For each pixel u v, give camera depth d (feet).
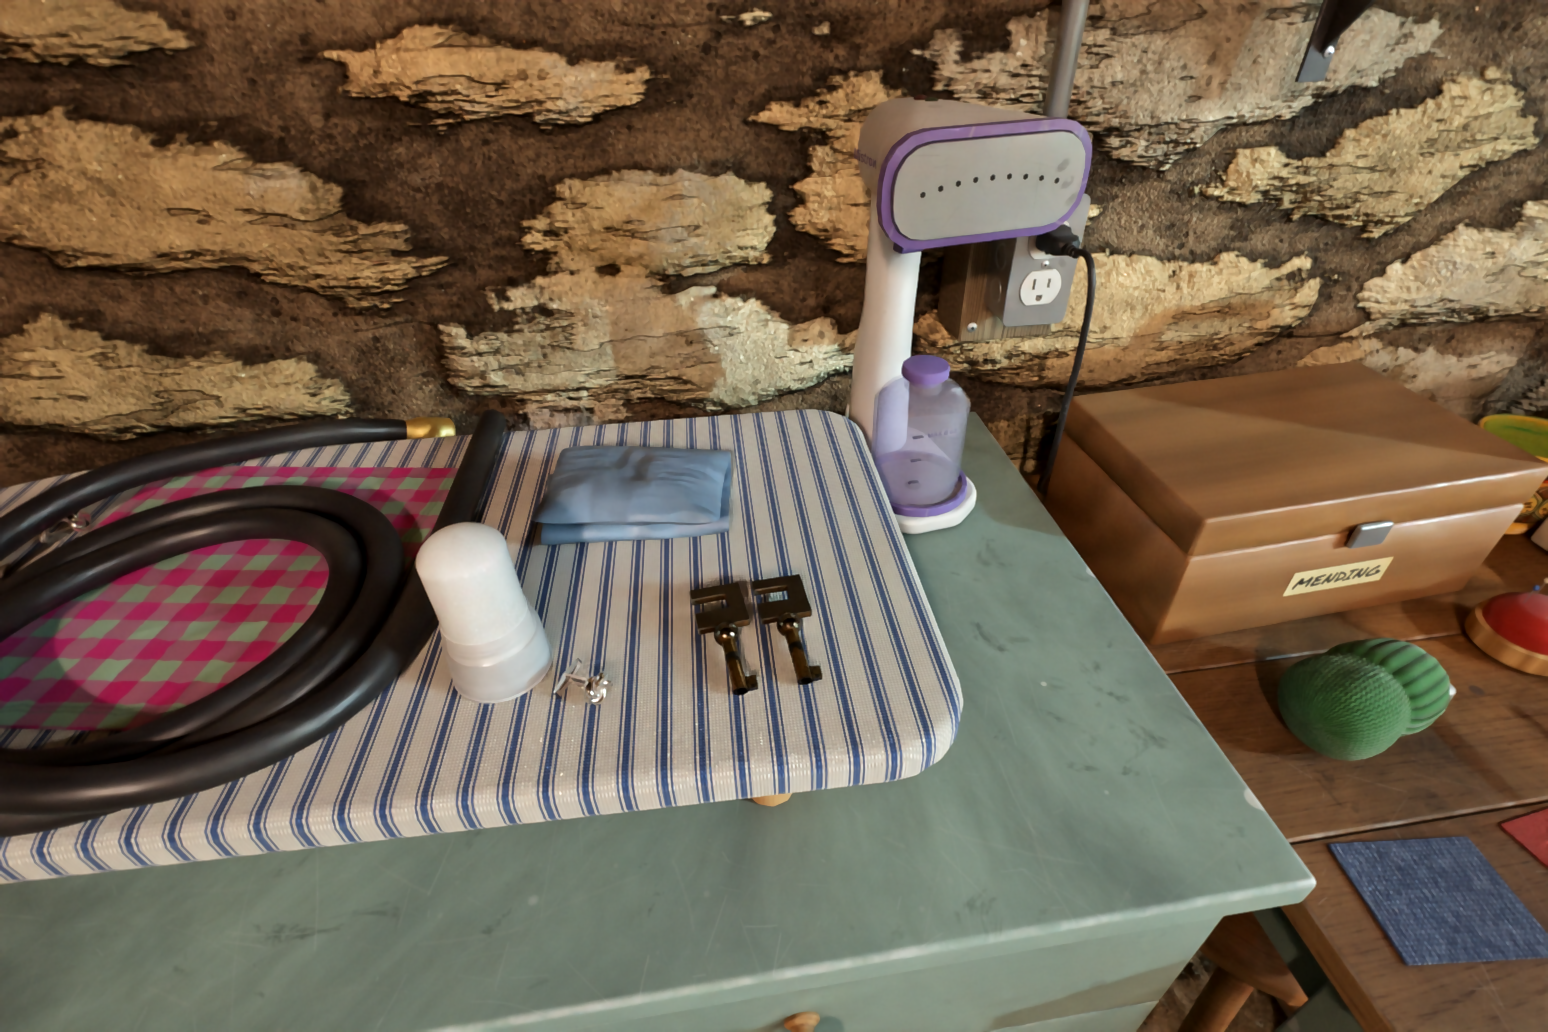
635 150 2.002
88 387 2.124
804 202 2.112
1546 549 2.205
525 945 1.130
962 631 1.624
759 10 1.863
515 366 2.260
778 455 1.603
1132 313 2.442
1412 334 2.776
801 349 2.364
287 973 1.107
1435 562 1.989
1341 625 2.009
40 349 2.042
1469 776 1.643
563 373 2.286
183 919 1.173
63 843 0.935
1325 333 2.678
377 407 2.340
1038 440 2.735
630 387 2.416
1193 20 1.946
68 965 1.123
